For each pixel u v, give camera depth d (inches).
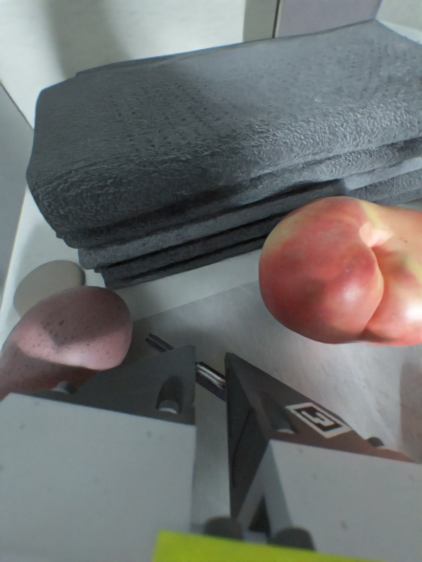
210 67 6.47
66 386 2.07
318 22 12.09
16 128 15.30
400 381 4.91
